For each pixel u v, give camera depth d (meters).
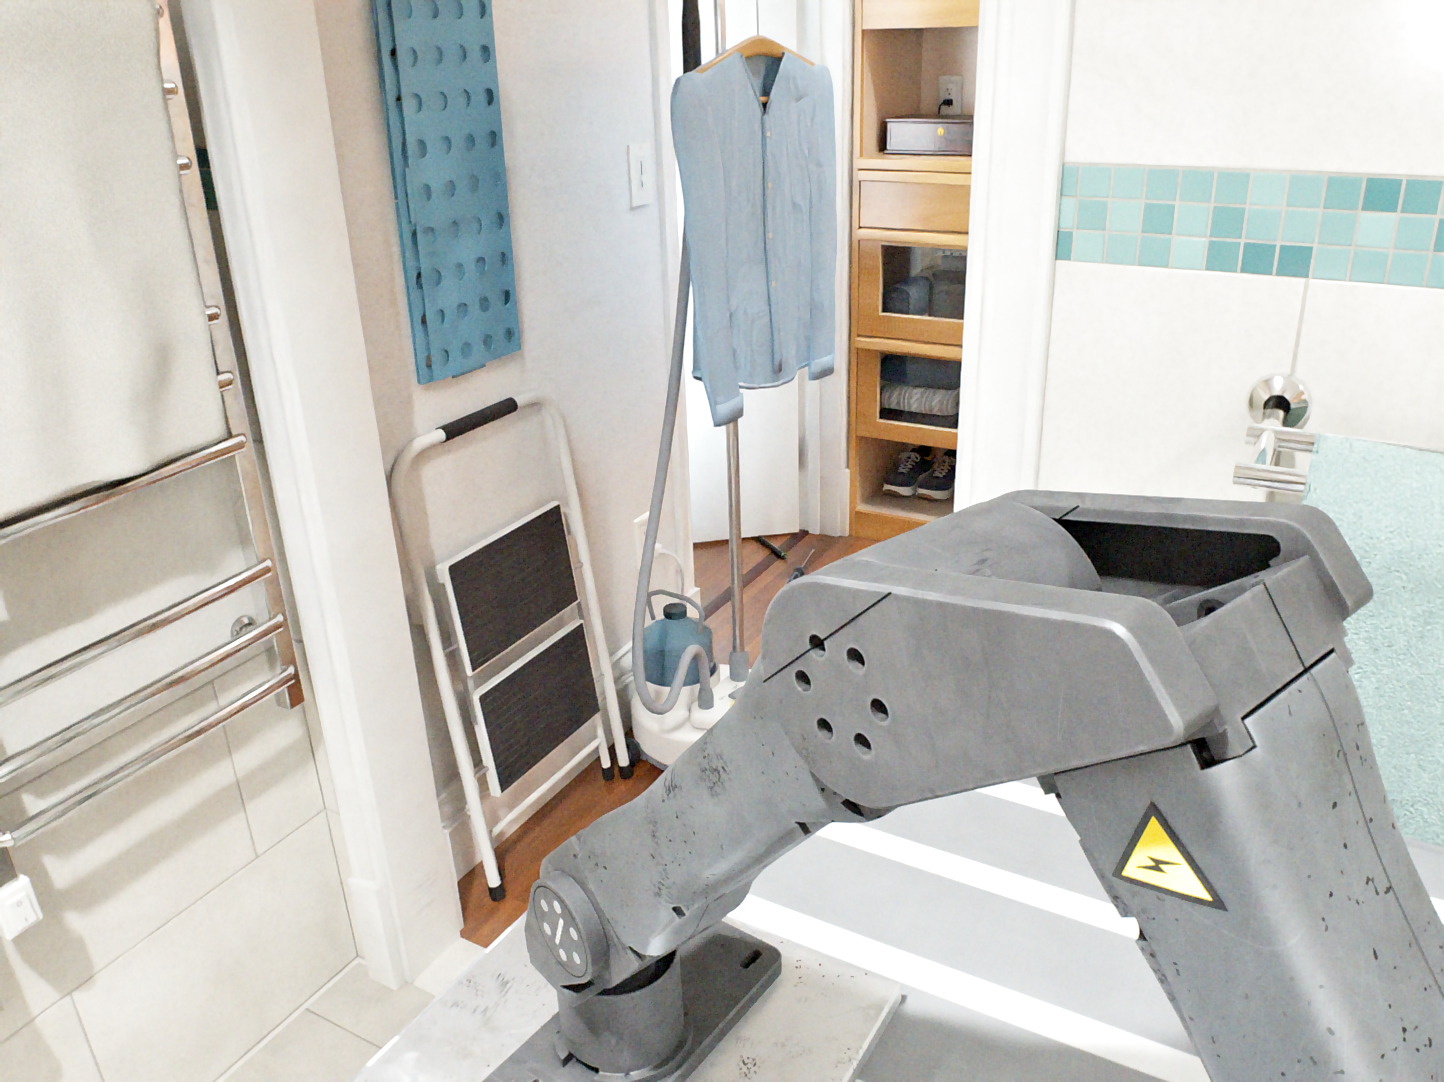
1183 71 0.813
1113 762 0.240
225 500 1.497
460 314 1.808
